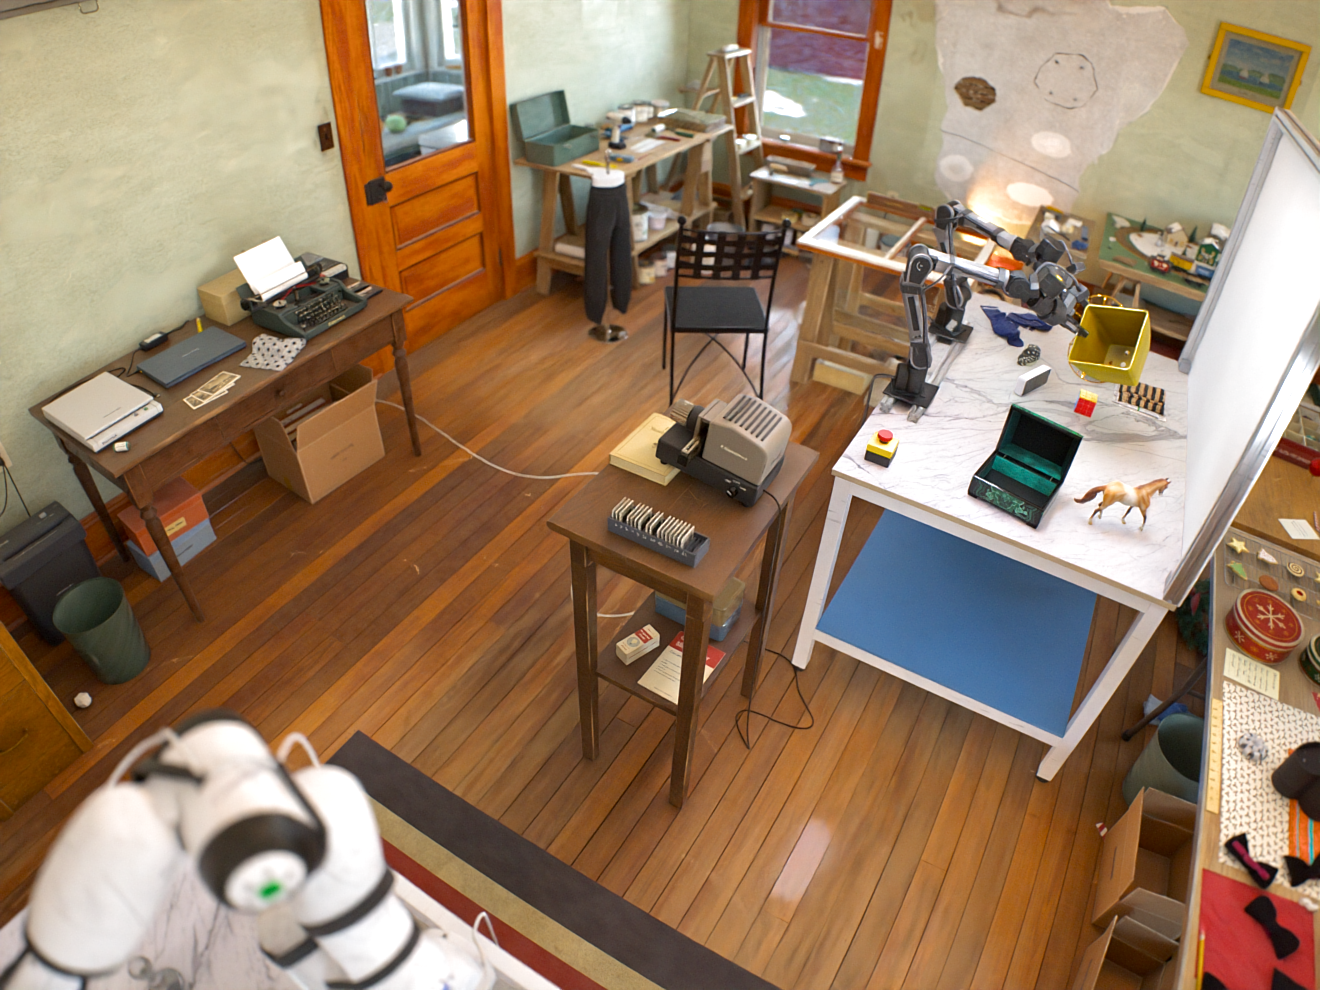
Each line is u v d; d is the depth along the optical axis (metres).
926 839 2.098
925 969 1.812
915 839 2.098
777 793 2.214
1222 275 2.332
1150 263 3.627
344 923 0.748
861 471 2.024
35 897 0.569
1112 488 1.815
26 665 1.904
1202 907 1.212
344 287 2.843
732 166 5.029
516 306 4.462
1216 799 1.380
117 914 0.571
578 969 1.808
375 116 3.223
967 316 2.751
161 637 2.543
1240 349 1.868
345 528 3.008
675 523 1.596
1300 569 1.869
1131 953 1.726
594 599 1.857
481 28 3.528
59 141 2.124
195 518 2.791
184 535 2.780
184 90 2.429
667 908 1.945
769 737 2.361
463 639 2.616
